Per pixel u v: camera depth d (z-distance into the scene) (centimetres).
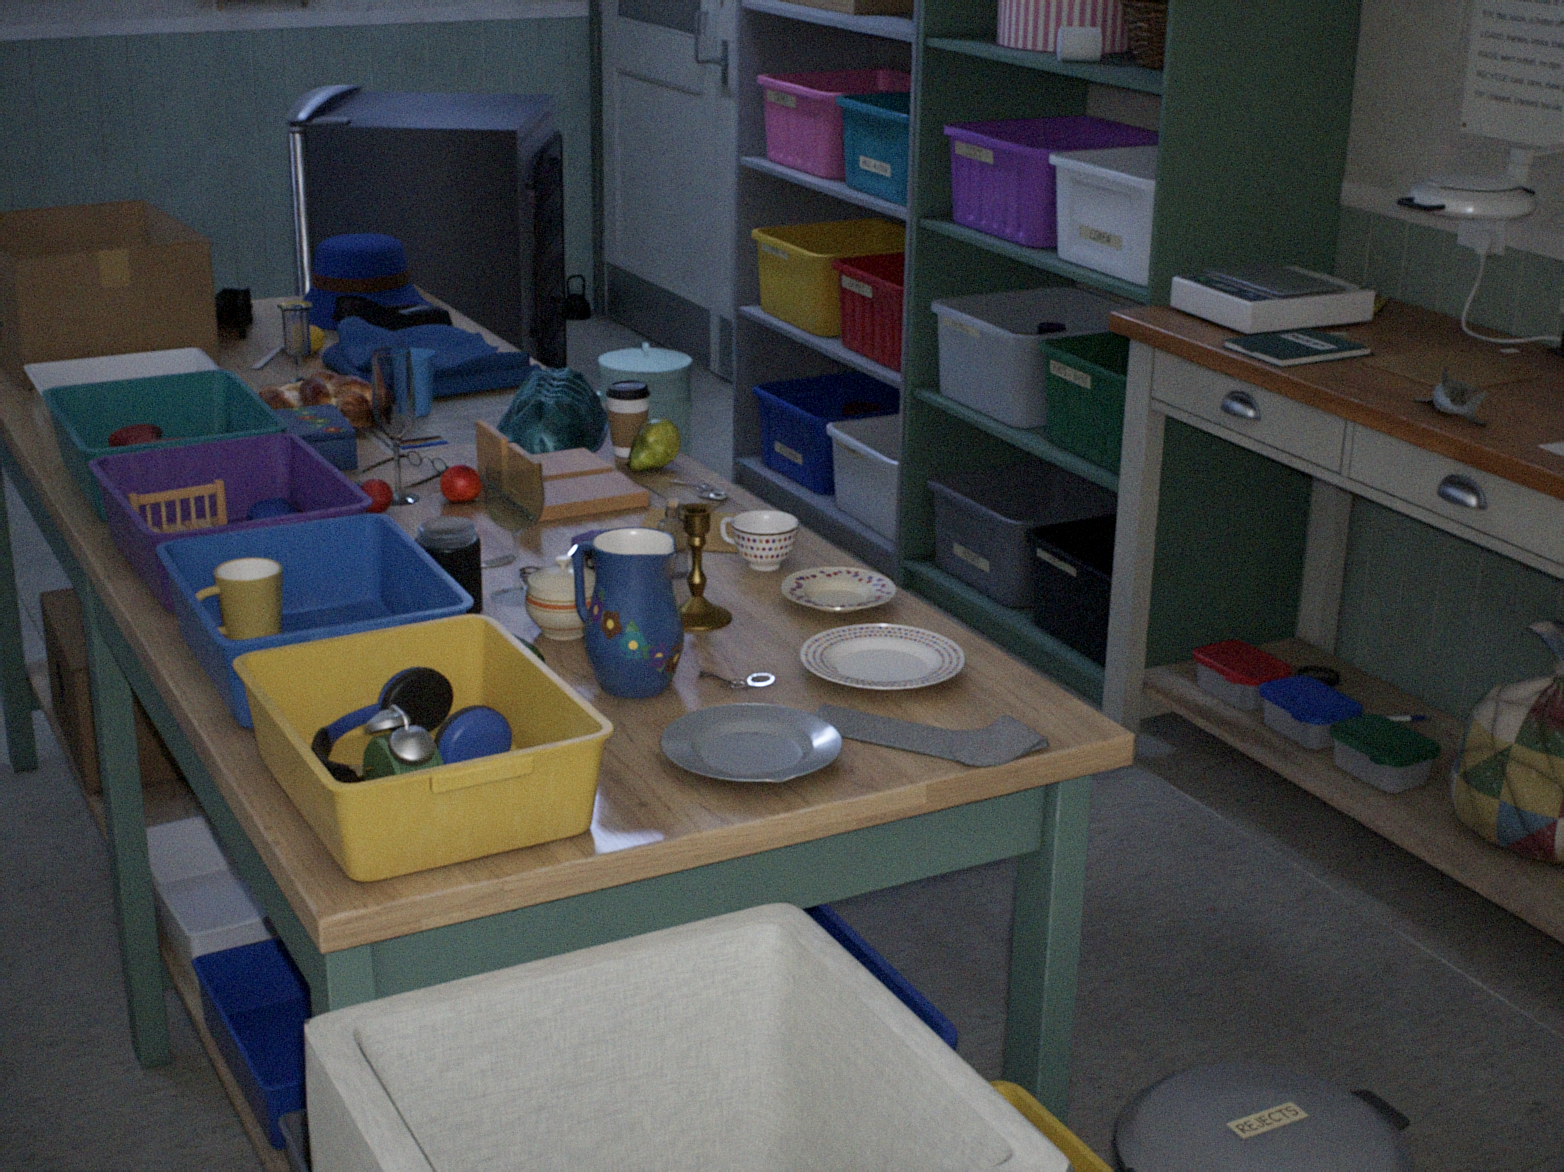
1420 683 422.5
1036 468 511.7
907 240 482.8
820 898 221.6
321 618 253.9
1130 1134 214.2
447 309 405.0
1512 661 399.4
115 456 278.1
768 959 200.5
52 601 376.2
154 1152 296.1
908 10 514.2
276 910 213.1
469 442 323.7
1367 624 433.7
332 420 312.5
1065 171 430.7
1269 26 398.4
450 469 295.4
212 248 699.7
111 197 678.8
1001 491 507.9
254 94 690.1
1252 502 436.1
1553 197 373.6
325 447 307.4
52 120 662.4
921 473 501.6
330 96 442.3
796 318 544.7
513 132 421.5
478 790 195.3
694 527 251.5
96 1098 308.0
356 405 324.0
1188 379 383.6
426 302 403.2
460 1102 189.8
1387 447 340.8
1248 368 363.1
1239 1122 212.3
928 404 496.1
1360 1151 209.7
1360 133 413.8
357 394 325.6
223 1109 306.2
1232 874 378.6
